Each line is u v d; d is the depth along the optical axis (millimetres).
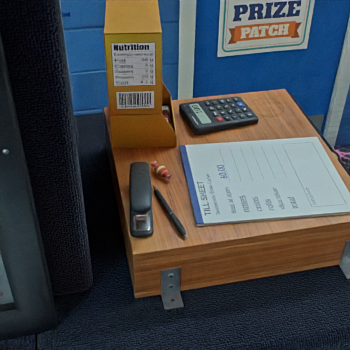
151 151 1017
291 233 861
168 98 1133
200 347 809
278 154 1006
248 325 841
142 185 848
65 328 832
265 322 846
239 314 857
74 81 2422
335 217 881
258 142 1035
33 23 585
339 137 2987
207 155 1000
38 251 721
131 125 992
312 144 1033
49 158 700
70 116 679
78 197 757
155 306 867
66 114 669
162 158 1000
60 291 864
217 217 868
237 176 952
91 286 897
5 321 802
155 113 979
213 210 881
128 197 913
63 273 839
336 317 856
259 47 2522
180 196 917
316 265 928
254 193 917
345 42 2607
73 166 721
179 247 824
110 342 814
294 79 2680
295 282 911
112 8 959
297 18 2471
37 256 727
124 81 934
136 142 1017
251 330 834
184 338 821
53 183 726
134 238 837
